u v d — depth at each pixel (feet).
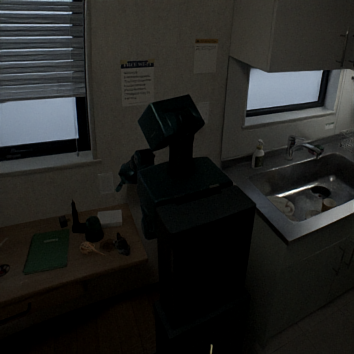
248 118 6.119
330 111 6.991
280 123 6.268
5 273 3.242
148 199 2.197
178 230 1.854
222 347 2.461
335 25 4.693
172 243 1.852
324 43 4.674
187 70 4.878
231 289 2.352
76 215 4.058
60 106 4.406
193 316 2.183
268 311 4.598
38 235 3.876
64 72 4.313
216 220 2.012
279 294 4.495
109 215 4.455
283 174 6.052
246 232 2.233
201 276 2.095
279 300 4.558
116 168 4.687
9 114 4.038
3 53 3.529
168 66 4.692
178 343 2.105
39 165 4.062
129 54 4.325
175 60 4.725
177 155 2.368
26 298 3.135
